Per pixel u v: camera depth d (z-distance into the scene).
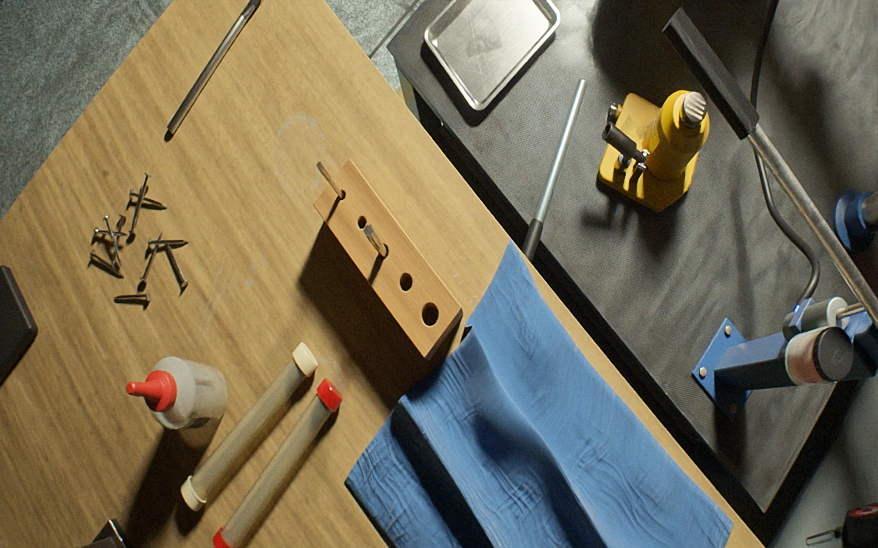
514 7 1.130
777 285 1.012
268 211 0.600
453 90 1.092
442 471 0.532
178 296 0.576
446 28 1.118
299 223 0.597
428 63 1.104
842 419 1.198
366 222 0.555
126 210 0.596
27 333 0.547
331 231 0.596
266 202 0.602
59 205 0.596
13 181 1.489
